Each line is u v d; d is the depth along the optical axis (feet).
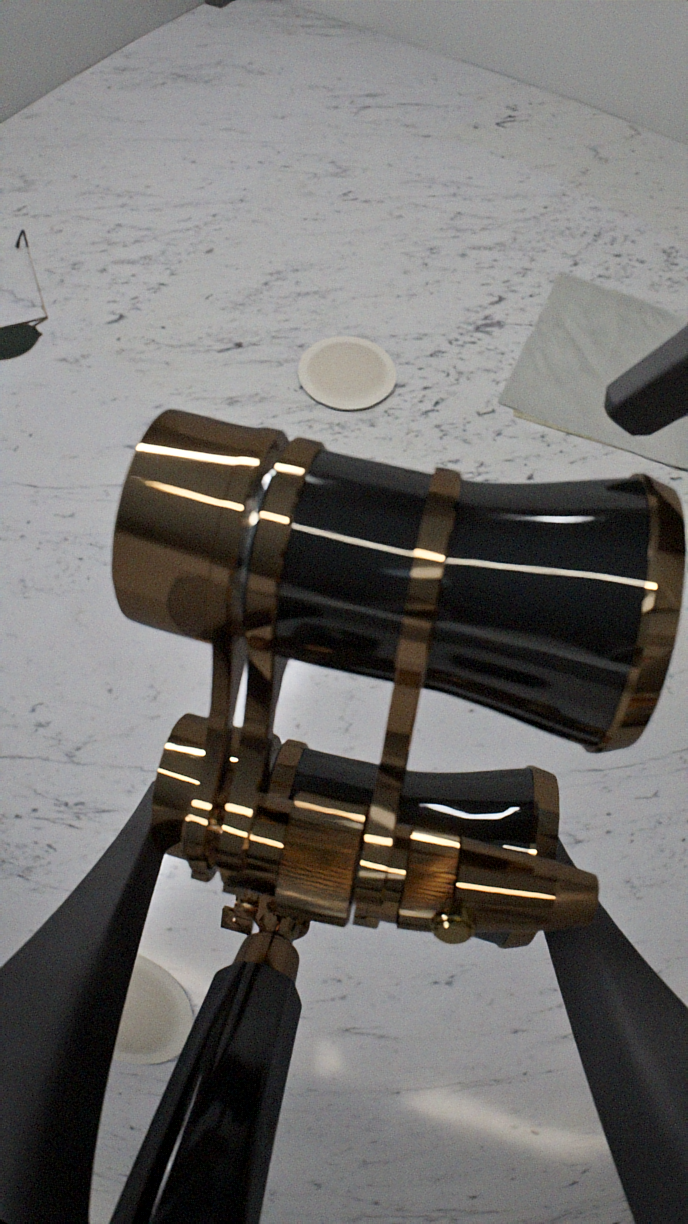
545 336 2.247
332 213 2.451
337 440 1.887
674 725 1.537
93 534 1.573
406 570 0.291
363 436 1.910
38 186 2.290
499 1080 0.966
